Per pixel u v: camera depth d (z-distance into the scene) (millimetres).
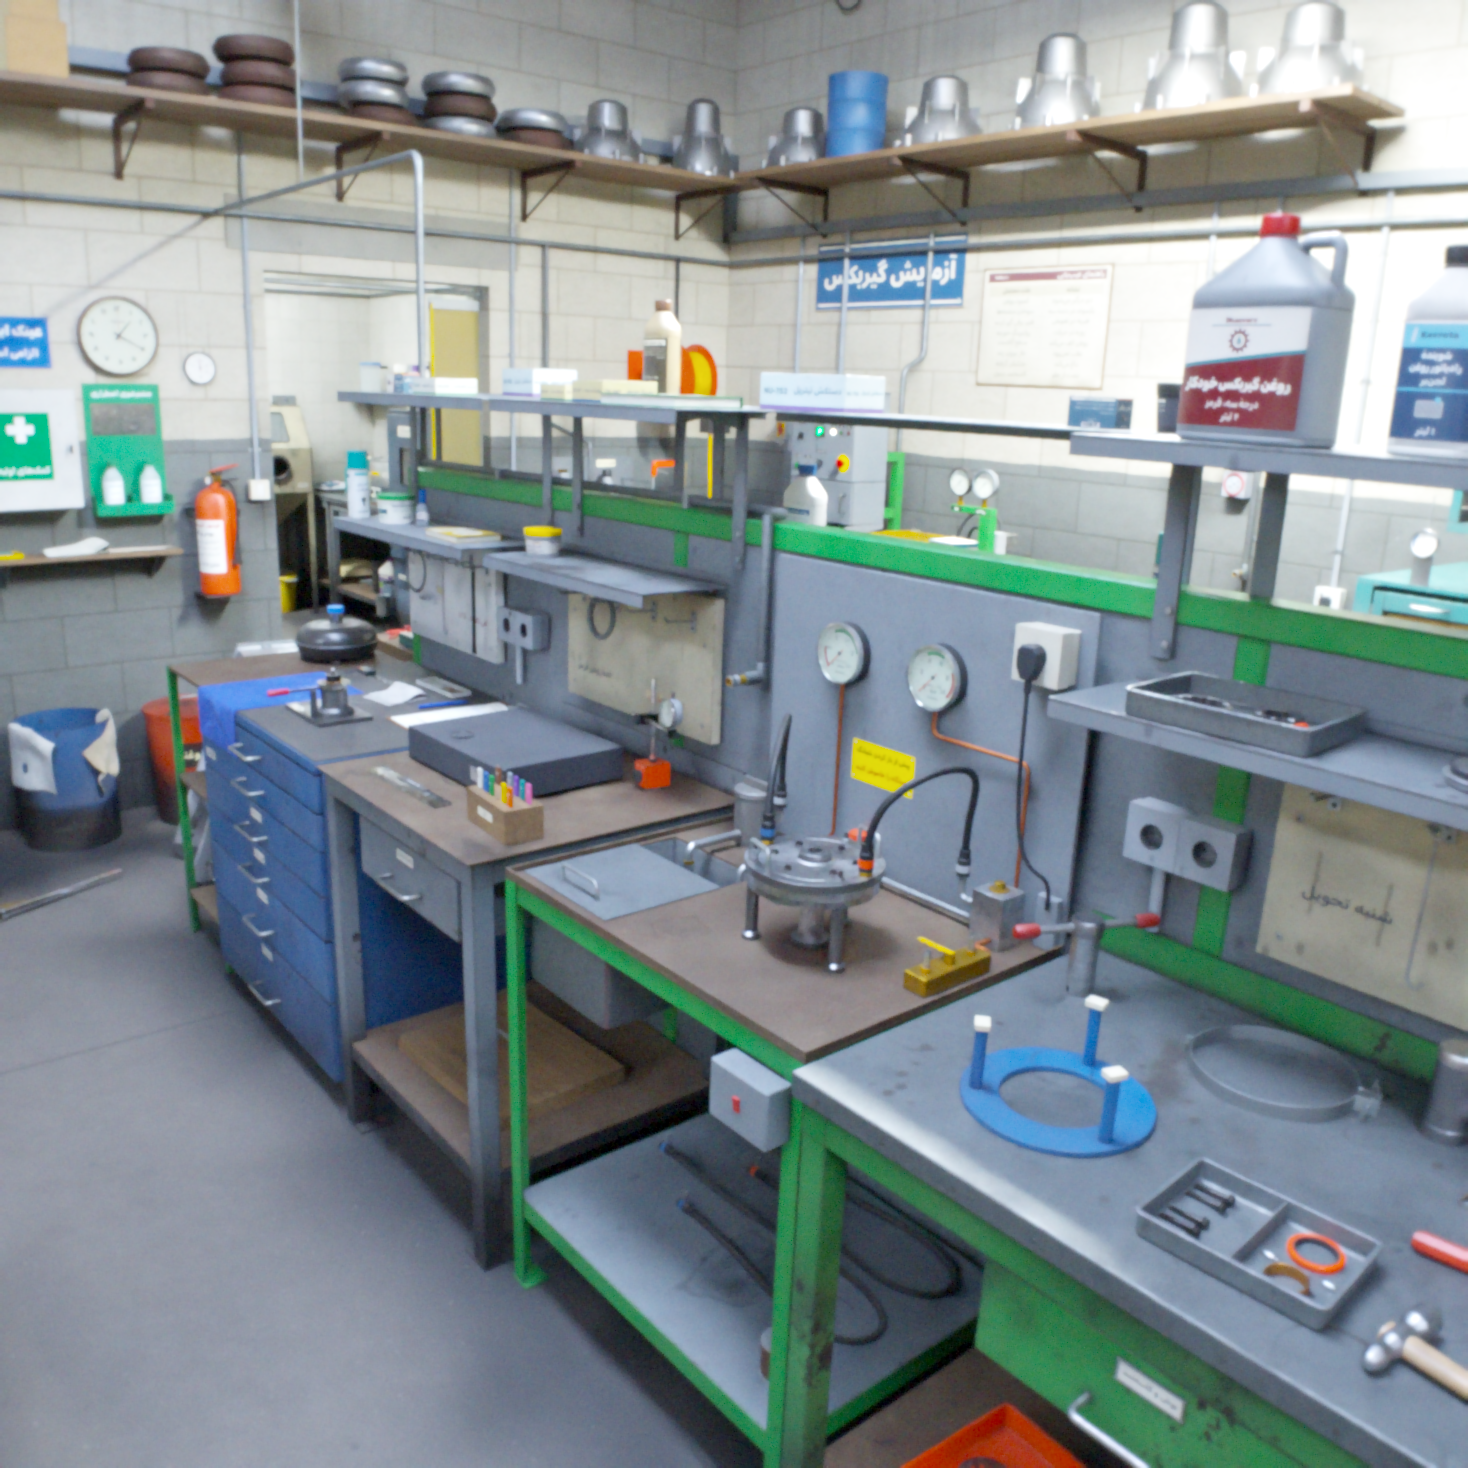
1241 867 1708
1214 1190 1326
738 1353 1984
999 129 4809
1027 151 4479
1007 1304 1341
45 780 4362
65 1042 3190
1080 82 4199
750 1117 1650
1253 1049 1633
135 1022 3309
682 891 2133
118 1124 2851
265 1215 2566
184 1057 3151
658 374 2847
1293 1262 1212
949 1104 1487
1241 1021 1707
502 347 5484
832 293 5631
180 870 4338
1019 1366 1340
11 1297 2284
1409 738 1483
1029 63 4654
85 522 4568
